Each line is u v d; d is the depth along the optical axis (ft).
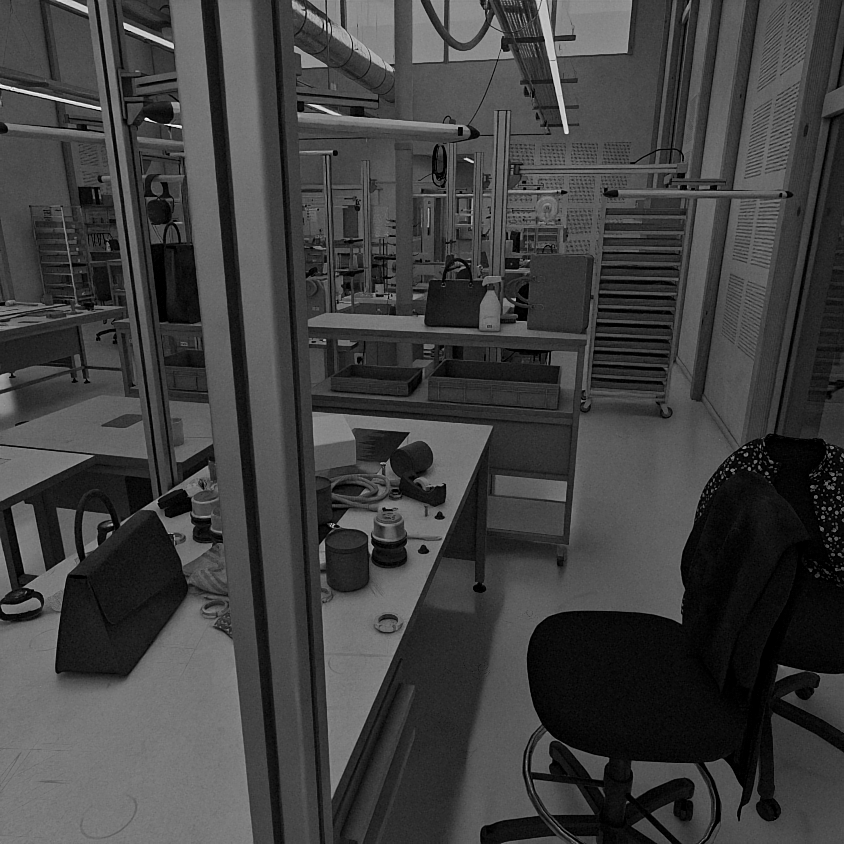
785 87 13.239
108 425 8.509
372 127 4.821
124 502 8.187
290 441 1.604
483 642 8.157
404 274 13.792
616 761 4.925
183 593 4.662
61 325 17.194
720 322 17.500
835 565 6.406
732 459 6.647
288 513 1.628
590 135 40.085
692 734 4.094
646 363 17.093
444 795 5.994
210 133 1.376
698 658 4.654
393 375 10.932
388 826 5.685
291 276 1.554
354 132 4.862
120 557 3.999
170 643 4.201
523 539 9.996
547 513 10.692
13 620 4.398
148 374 6.263
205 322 1.512
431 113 41.834
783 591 3.803
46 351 18.903
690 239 23.024
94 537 10.734
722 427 16.220
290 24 1.436
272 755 1.947
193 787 3.145
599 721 4.189
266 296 1.457
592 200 41.158
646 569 9.883
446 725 6.820
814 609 6.126
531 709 7.051
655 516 11.644
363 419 8.868
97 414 9.000
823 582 6.542
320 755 1.999
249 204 1.403
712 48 21.192
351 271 14.911
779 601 3.815
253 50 1.306
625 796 4.965
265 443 1.573
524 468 9.688
